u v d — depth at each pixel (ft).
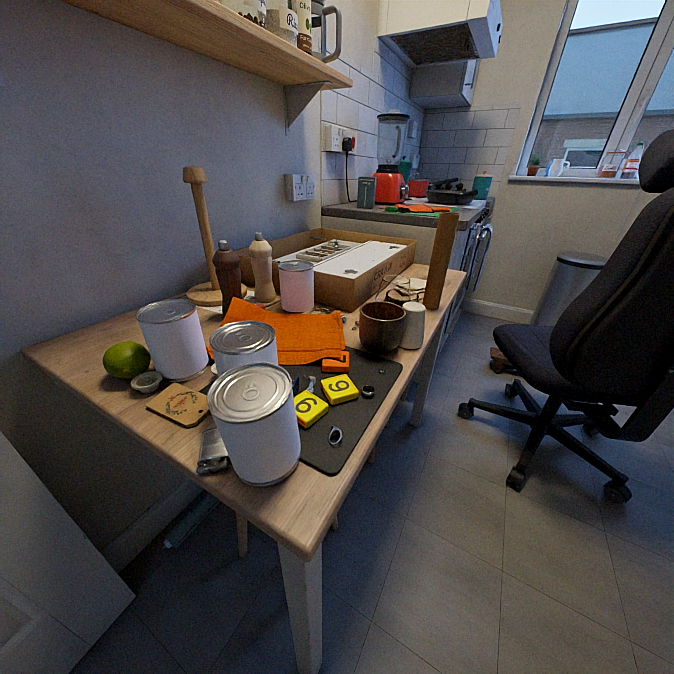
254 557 2.912
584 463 3.972
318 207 4.106
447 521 3.262
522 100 5.903
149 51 1.934
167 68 2.050
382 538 3.093
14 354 1.754
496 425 4.532
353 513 3.311
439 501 3.458
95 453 2.328
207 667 2.264
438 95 5.526
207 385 1.462
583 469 3.890
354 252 3.083
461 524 3.238
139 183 2.090
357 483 3.630
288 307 2.190
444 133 6.761
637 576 2.858
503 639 2.445
